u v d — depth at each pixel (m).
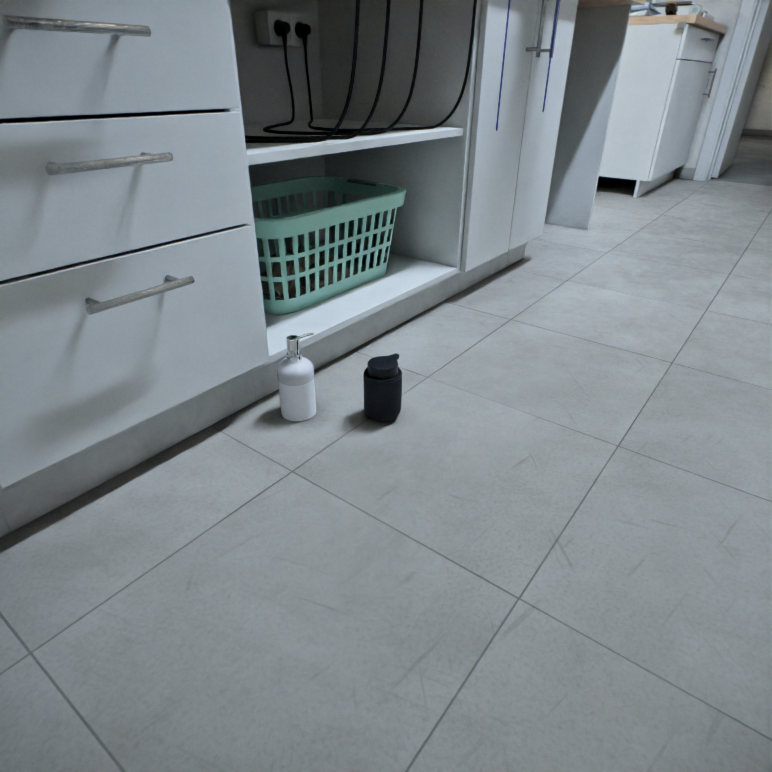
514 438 1.080
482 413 1.159
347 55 1.600
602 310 1.677
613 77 2.260
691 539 0.847
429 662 0.666
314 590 0.757
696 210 2.959
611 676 0.652
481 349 1.430
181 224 0.853
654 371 1.331
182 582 0.767
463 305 1.704
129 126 0.745
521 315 1.636
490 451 1.042
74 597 0.744
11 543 0.828
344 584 0.767
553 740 0.589
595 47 2.257
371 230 1.443
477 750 0.580
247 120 1.525
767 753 0.579
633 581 0.776
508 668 0.660
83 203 0.728
